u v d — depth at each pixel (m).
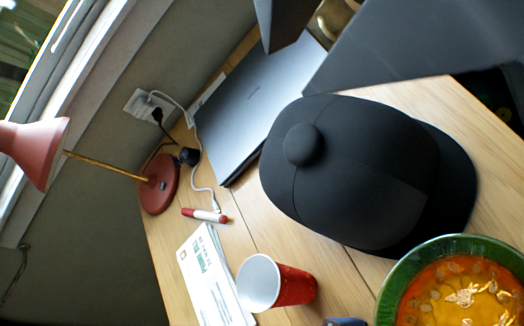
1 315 1.277
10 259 1.099
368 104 0.468
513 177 0.427
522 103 0.783
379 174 0.426
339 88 0.080
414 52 0.055
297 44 0.726
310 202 0.465
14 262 1.115
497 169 0.444
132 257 1.317
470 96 0.494
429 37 0.050
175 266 0.822
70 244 1.156
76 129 0.876
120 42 0.777
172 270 0.825
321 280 0.573
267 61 0.771
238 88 0.809
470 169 0.457
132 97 0.889
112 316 1.553
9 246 1.042
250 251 0.689
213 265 0.725
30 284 1.216
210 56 0.900
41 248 1.119
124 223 1.183
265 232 0.678
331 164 0.447
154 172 0.945
